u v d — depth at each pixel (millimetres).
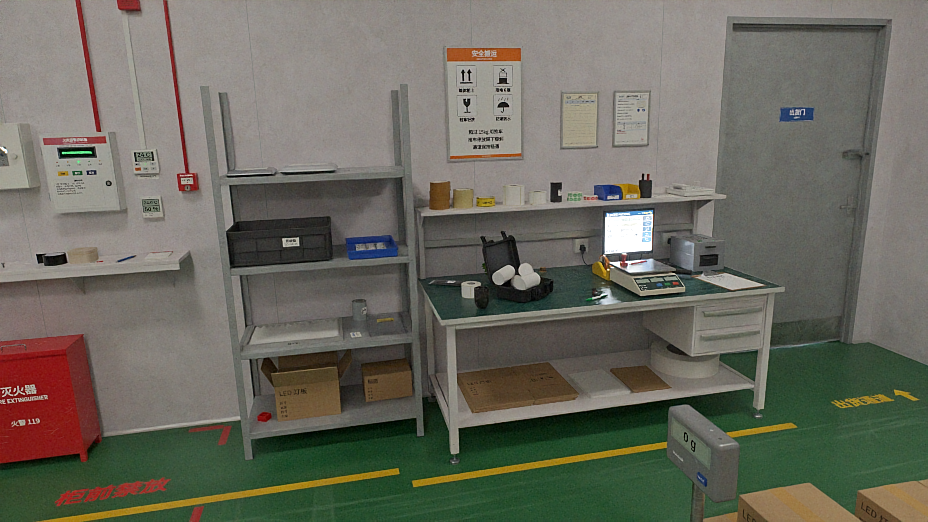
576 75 3339
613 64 3374
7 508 2577
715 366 3311
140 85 2870
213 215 3070
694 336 2977
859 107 3858
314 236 2781
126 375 3143
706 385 3185
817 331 4170
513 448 2947
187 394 3236
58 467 2886
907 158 3839
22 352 2765
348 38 3033
